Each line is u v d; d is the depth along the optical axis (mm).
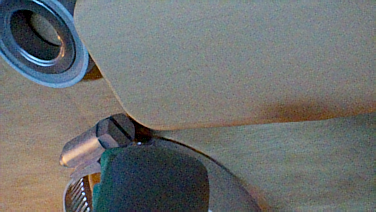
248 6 129
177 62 143
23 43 211
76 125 232
